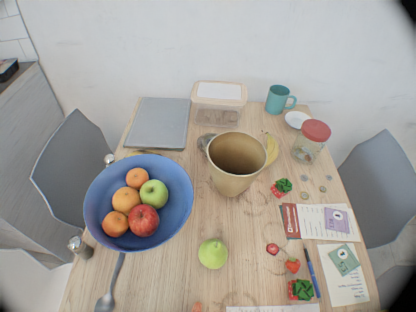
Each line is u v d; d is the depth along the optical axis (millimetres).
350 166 909
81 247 462
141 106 898
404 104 918
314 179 667
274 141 726
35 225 912
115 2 717
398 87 859
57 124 1055
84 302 443
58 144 743
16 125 794
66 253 1149
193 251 526
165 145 749
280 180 597
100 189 574
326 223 564
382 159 749
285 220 576
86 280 475
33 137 893
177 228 521
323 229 555
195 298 456
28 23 770
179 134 786
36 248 994
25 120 841
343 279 469
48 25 779
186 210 542
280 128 826
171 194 613
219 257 451
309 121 662
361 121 1020
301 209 596
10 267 550
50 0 708
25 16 748
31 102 867
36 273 637
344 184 923
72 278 476
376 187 759
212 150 586
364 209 794
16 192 804
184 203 574
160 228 556
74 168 820
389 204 677
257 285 472
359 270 480
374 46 748
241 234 555
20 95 802
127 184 628
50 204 661
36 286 628
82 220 808
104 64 900
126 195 546
